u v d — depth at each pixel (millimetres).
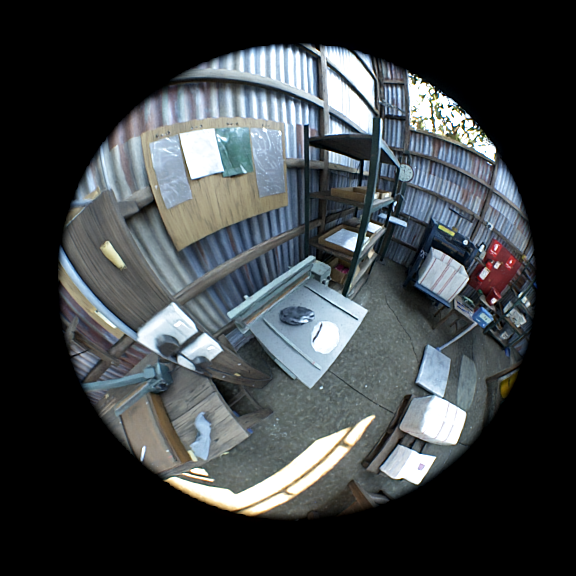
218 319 934
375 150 385
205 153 337
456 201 961
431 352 1002
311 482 333
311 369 459
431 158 865
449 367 797
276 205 774
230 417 316
